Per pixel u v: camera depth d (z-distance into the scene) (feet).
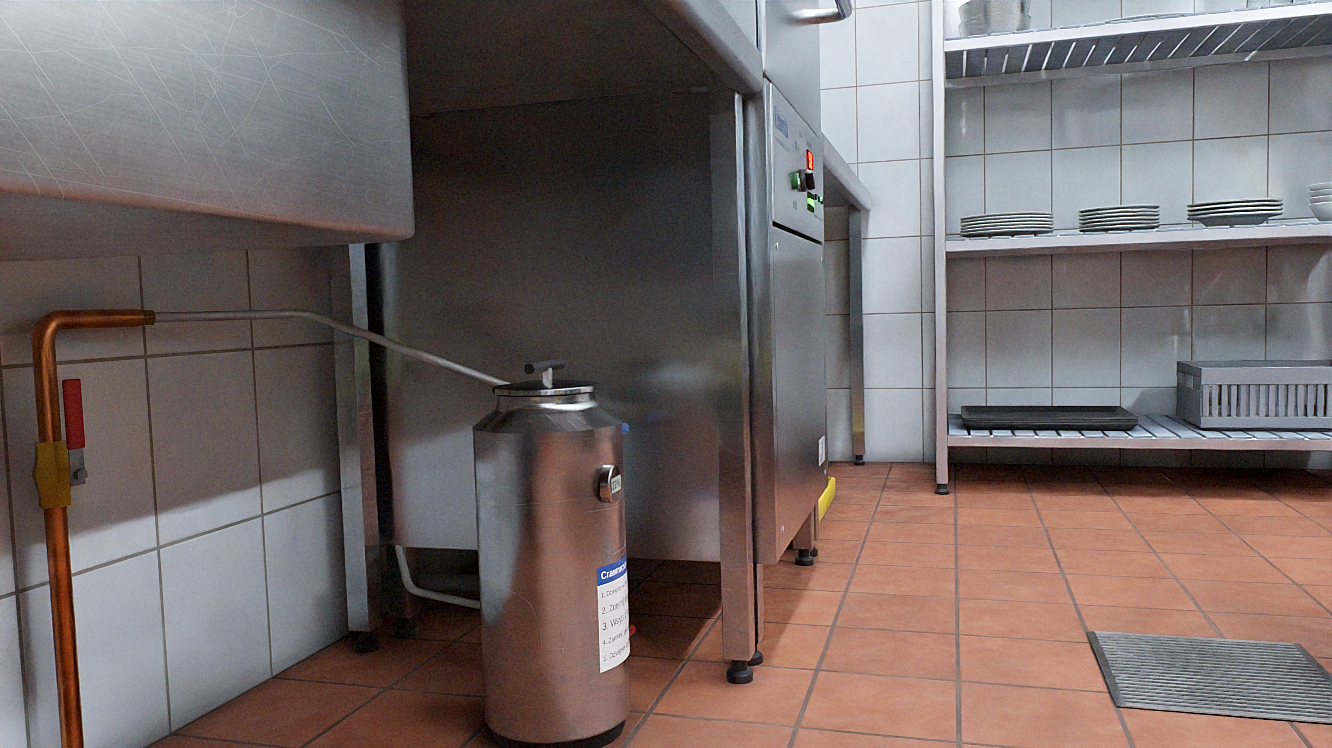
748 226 4.612
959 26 9.209
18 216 1.645
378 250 5.182
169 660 4.212
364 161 2.163
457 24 3.472
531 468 3.769
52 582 3.520
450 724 4.227
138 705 4.050
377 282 5.198
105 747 3.891
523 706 3.851
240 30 1.789
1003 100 10.097
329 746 4.046
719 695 4.456
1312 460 9.544
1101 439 8.465
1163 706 4.166
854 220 10.373
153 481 4.137
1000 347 10.285
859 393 10.493
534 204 4.911
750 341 4.650
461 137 4.997
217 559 4.492
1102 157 9.873
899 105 10.392
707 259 4.680
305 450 5.109
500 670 3.894
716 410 4.514
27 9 1.376
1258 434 8.231
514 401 3.890
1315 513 7.695
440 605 5.953
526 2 3.247
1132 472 9.682
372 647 5.172
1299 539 6.915
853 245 10.395
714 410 4.726
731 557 4.541
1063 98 9.934
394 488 5.263
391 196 2.267
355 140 2.131
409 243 5.127
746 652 4.555
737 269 4.432
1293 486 8.767
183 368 4.304
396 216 2.286
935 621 5.389
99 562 3.872
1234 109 9.510
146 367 4.106
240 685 4.629
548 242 4.905
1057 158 9.992
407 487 5.240
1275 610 5.405
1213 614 5.369
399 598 5.343
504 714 3.899
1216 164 9.589
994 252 10.071
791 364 5.186
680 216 4.702
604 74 4.278
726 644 4.580
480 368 5.064
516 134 4.910
